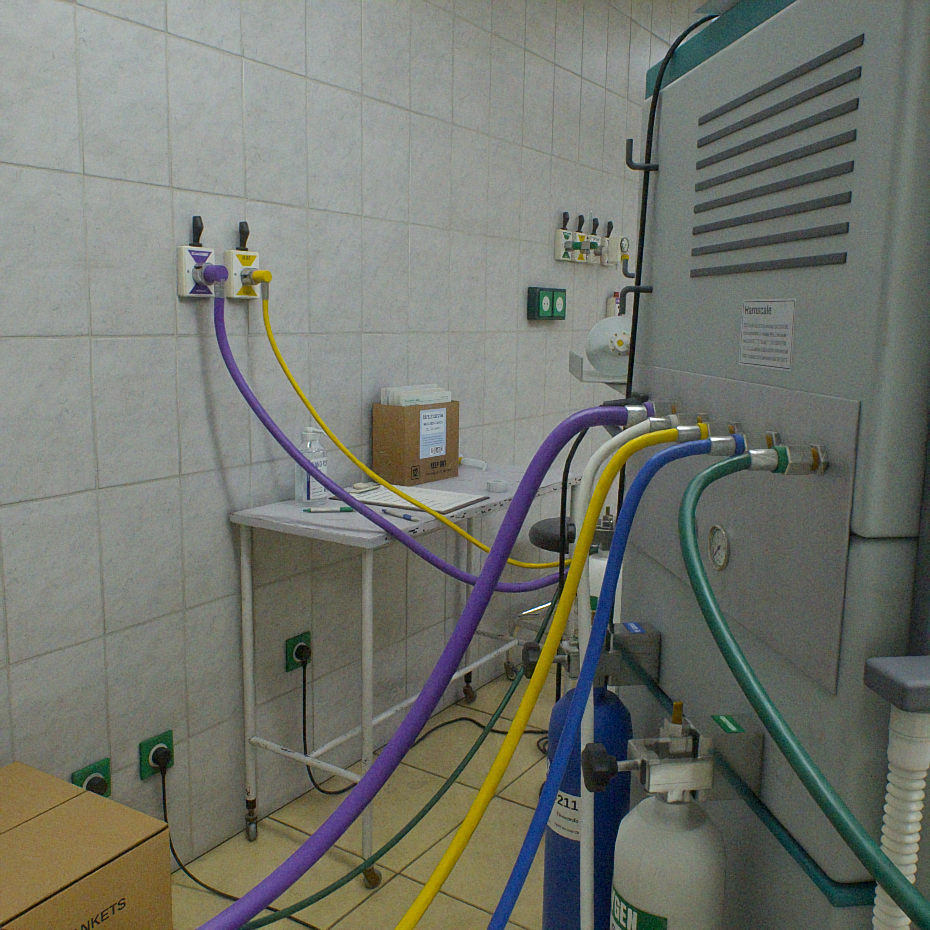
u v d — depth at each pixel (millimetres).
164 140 1875
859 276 674
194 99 1926
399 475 2453
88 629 1842
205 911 1957
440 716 2924
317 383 2325
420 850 2193
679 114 1013
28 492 1706
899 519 674
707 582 647
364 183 2397
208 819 2164
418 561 2772
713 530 920
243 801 2255
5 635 1698
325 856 2162
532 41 3013
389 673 2706
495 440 3072
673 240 1033
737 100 867
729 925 901
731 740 820
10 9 1589
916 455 668
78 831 1480
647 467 779
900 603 685
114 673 1904
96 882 1392
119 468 1864
